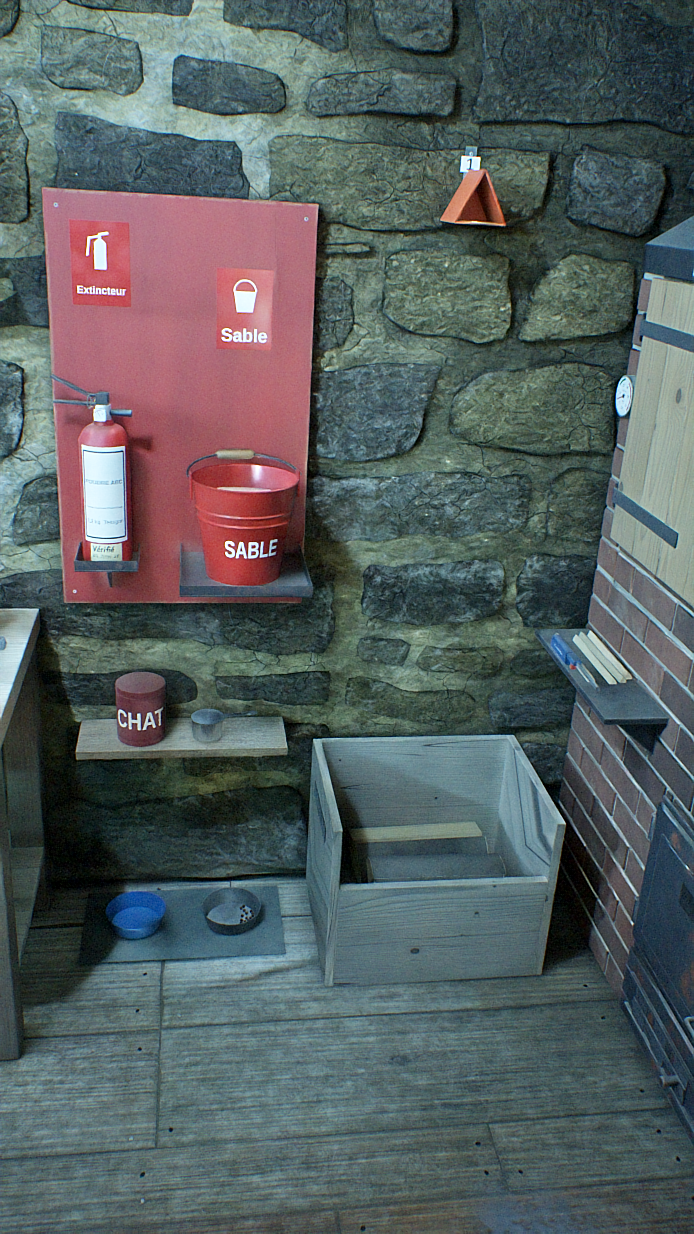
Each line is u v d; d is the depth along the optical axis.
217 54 2.053
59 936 2.562
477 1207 1.940
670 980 2.129
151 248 2.140
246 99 2.082
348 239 2.227
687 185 2.284
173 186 2.126
